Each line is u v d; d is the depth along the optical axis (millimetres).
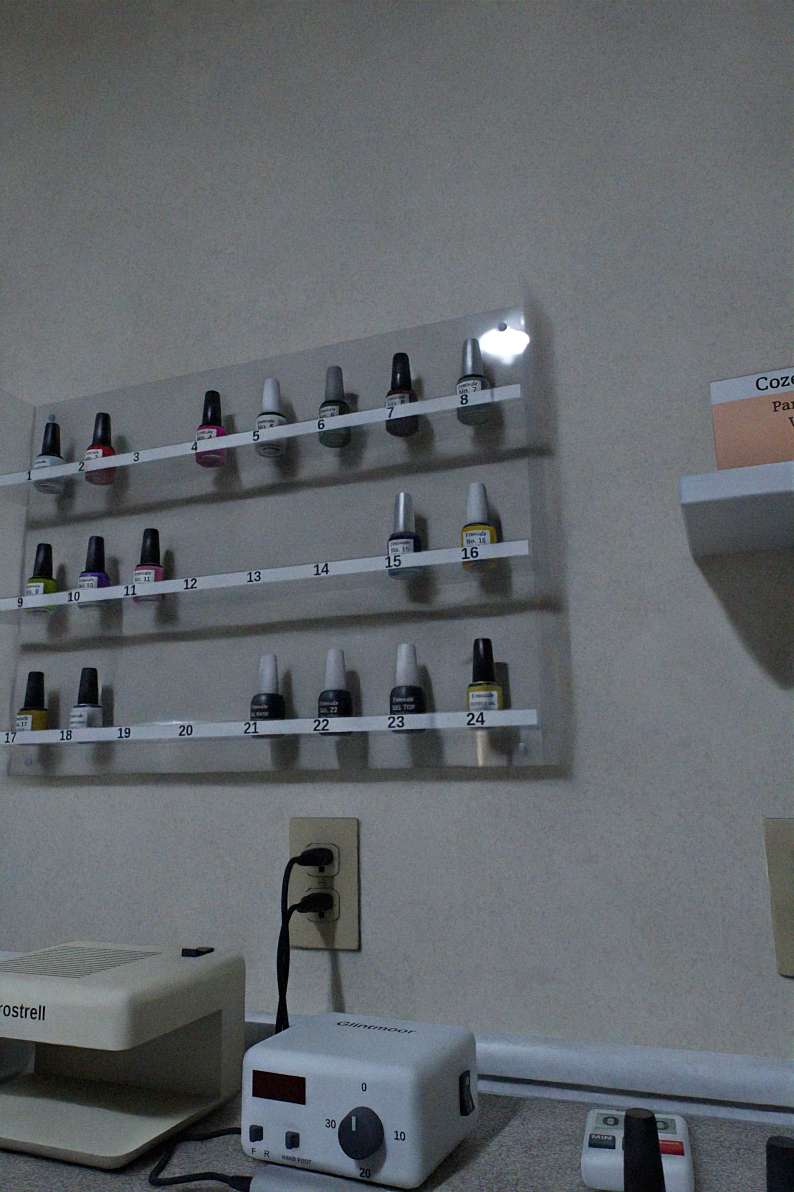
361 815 793
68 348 1034
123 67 1088
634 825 707
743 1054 649
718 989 663
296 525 875
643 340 779
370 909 774
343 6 977
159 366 978
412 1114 518
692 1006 668
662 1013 674
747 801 680
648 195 803
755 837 673
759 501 576
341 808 801
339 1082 539
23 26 1174
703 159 790
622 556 750
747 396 641
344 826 791
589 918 706
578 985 700
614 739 725
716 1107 634
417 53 928
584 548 764
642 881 697
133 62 1084
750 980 657
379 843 782
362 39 958
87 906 882
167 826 865
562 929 712
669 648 722
